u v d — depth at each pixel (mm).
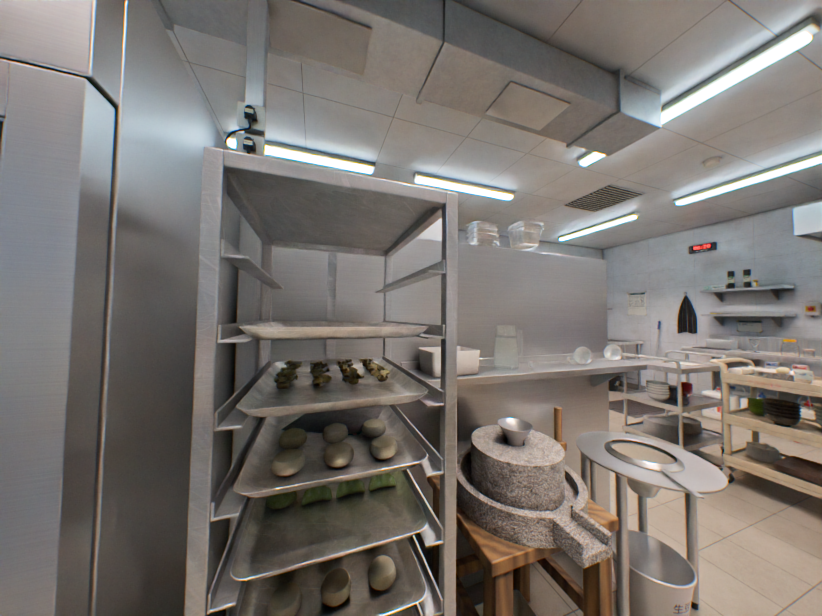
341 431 603
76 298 323
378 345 1161
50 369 310
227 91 1710
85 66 331
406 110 1850
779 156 2320
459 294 1303
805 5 1208
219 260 388
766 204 3281
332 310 909
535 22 1290
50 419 309
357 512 566
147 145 446
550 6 1223
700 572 1355
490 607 749
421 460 520
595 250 5404
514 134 2080
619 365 1367
